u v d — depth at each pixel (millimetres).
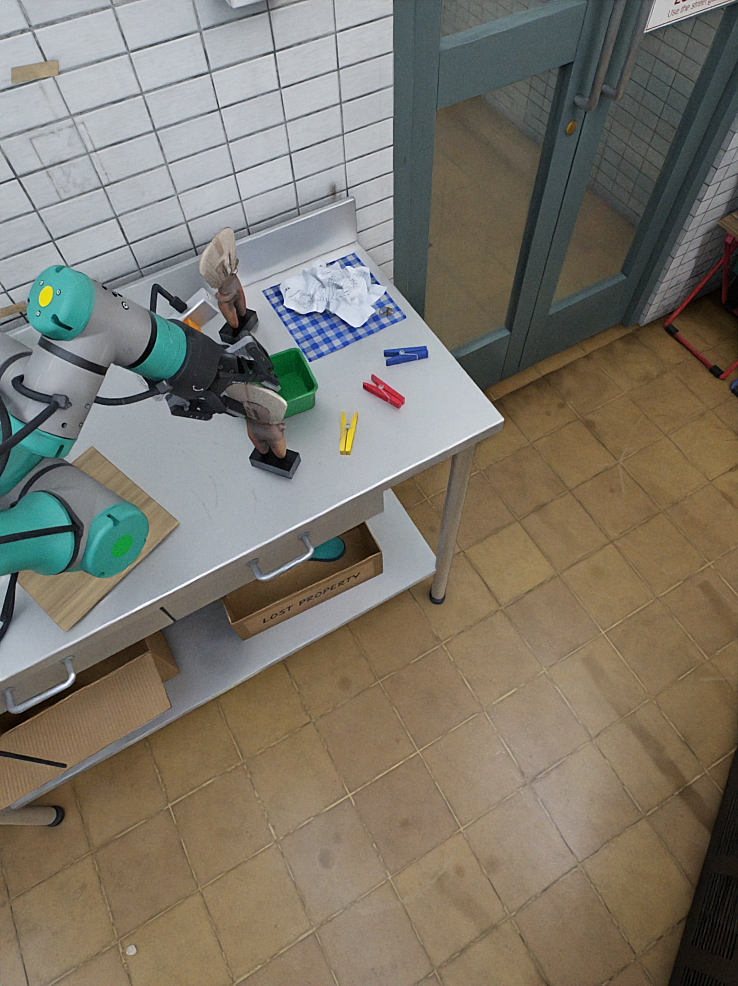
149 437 955
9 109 750
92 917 1372
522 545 1787
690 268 2031
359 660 1638
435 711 1570
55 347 526
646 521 1814
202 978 1314
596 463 1915
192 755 1532
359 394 985
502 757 1514
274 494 900
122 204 912
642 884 1378
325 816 1460
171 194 939
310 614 1472
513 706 1572
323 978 1310
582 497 1858
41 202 851
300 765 1516
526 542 1791
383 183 1129
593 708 1564
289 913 1367
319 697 1594
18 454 685
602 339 2159
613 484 1877
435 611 1698
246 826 1453
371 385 978
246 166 966
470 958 1320
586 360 2115
